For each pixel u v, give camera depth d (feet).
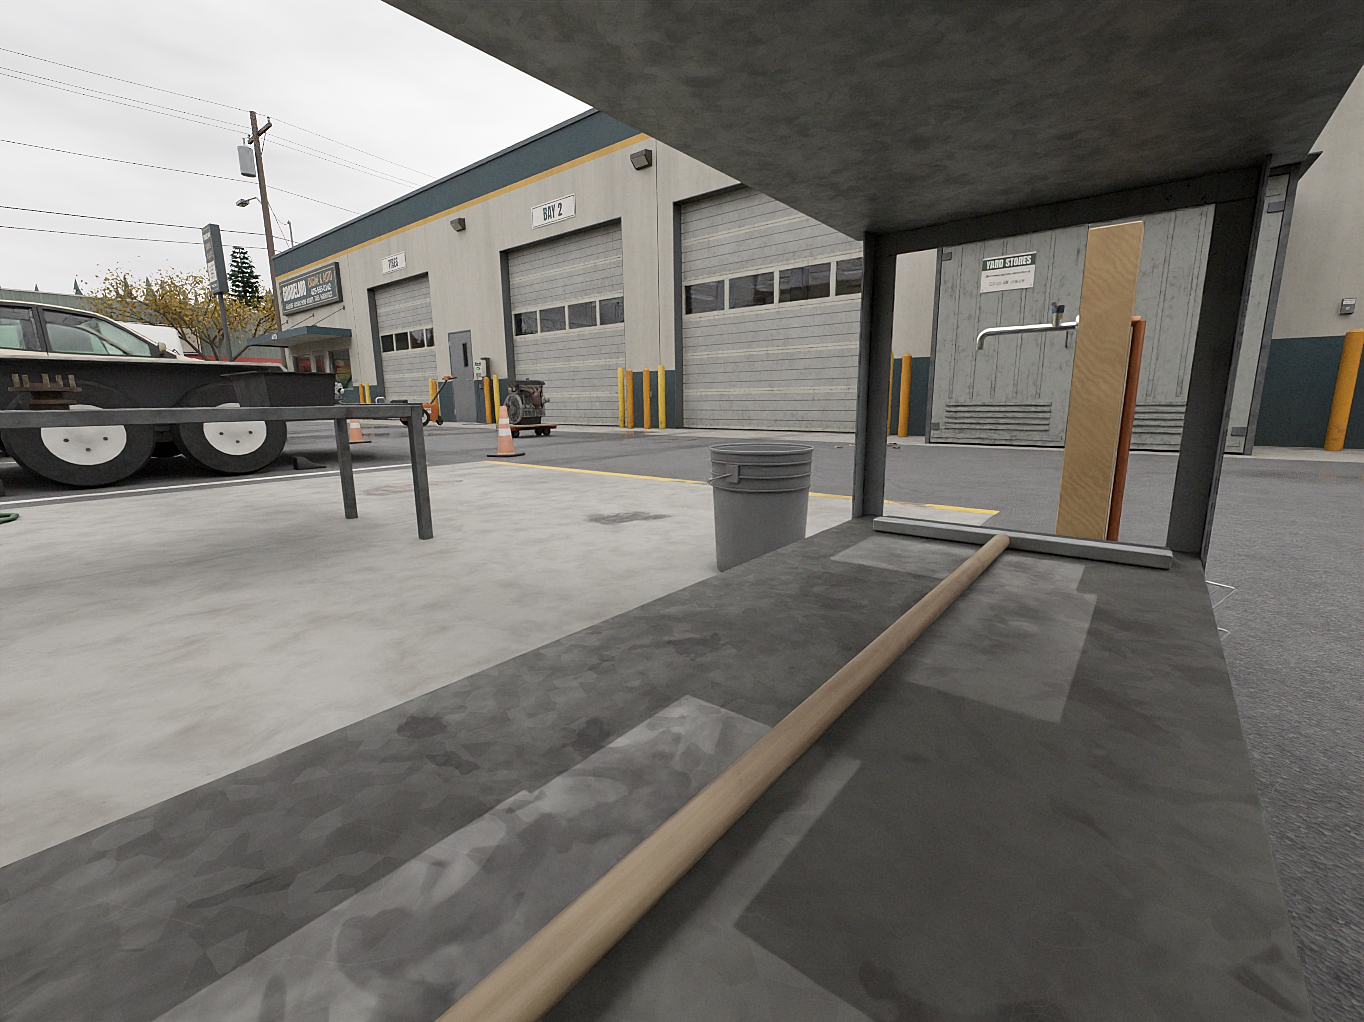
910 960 0.833
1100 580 2.518
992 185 2.810
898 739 1.369
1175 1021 0.748
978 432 19.808
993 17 1.560
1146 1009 0.763
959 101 2.004
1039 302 18.168
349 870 1.004
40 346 19.567
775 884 0.965
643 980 0.808
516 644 4.079
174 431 12.880
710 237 30.733
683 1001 0.780
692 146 2.337
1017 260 18.336
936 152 2.421
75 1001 0.789
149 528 8.043
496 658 3.861
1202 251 15.705
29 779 2.665
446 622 4.499
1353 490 10.020
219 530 7.865
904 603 2.266
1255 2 1.512
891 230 3.553
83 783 2.632
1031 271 18.150
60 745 2.929
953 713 1.478
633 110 2.040
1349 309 16.812
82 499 10.618
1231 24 1.601
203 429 13.152
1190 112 2.101
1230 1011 0.759
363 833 1.090
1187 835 1.062
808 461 5.365
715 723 1.445
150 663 3.845
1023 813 1.122
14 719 3.177
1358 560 5.880
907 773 1.245
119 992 0.800
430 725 1.451
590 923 0.814
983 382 19.483
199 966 0.836
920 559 2.874
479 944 0.865
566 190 35.806
